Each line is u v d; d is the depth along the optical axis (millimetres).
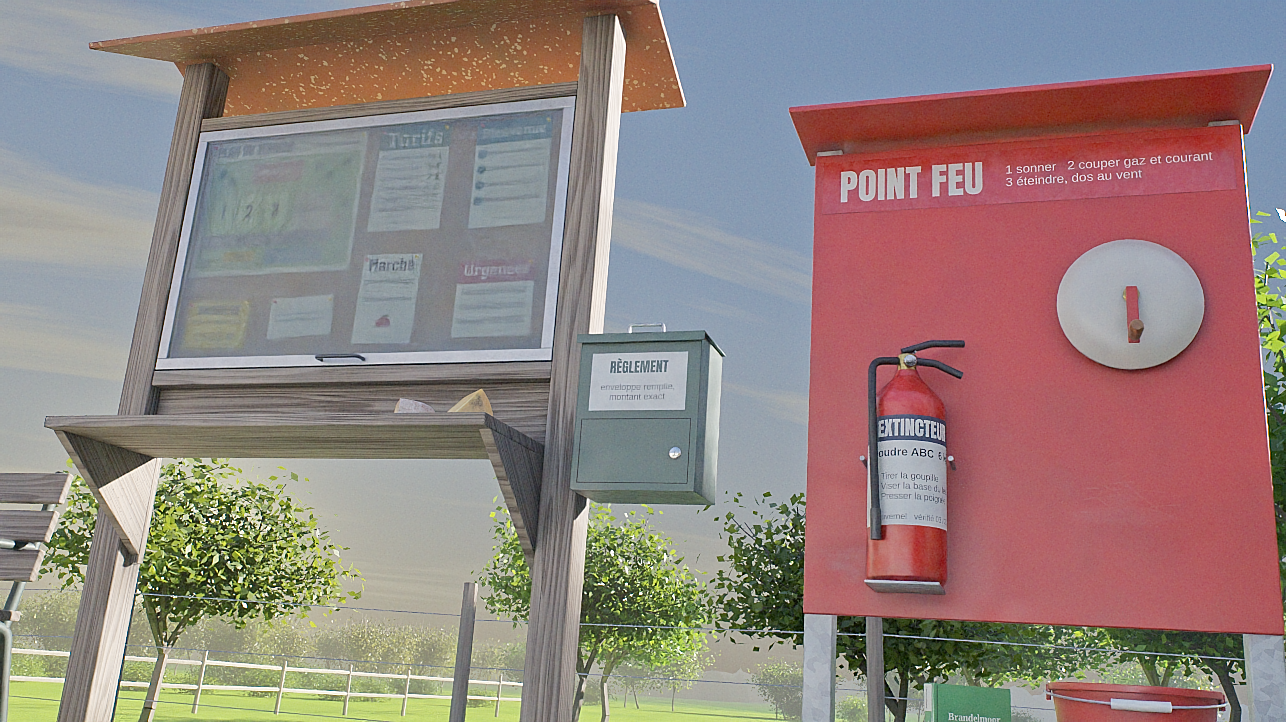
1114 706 1917
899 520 2263
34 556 3033
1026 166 2561
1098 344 2352
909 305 2552
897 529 2260
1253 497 2236
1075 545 2308
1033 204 2532
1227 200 2410
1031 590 2309
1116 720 1934
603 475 2502
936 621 9416
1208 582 2217
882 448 2325
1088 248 2469
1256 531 2217
